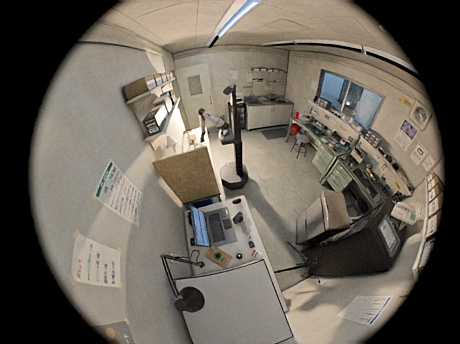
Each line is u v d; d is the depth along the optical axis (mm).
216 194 1313
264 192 2190
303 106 2778
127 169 498
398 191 823
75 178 173
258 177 2414
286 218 1847
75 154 176
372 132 1114
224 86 2767
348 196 1954
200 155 872
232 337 261
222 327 302
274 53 2241
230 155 2864
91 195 238
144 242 474
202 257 949
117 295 163
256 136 3336
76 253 104
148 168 738
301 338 225
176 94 2404
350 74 1144
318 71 1789
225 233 1081
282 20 524
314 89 2168
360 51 428
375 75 694
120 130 454
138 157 627
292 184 2262
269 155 2810
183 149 1861
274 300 388
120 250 296
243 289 440
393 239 330
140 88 475
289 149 2935
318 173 2399
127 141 520
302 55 1895
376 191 1121
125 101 480
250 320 327
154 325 199
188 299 313
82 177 206
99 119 289
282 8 317
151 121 652
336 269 734
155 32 494
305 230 1385
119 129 445
